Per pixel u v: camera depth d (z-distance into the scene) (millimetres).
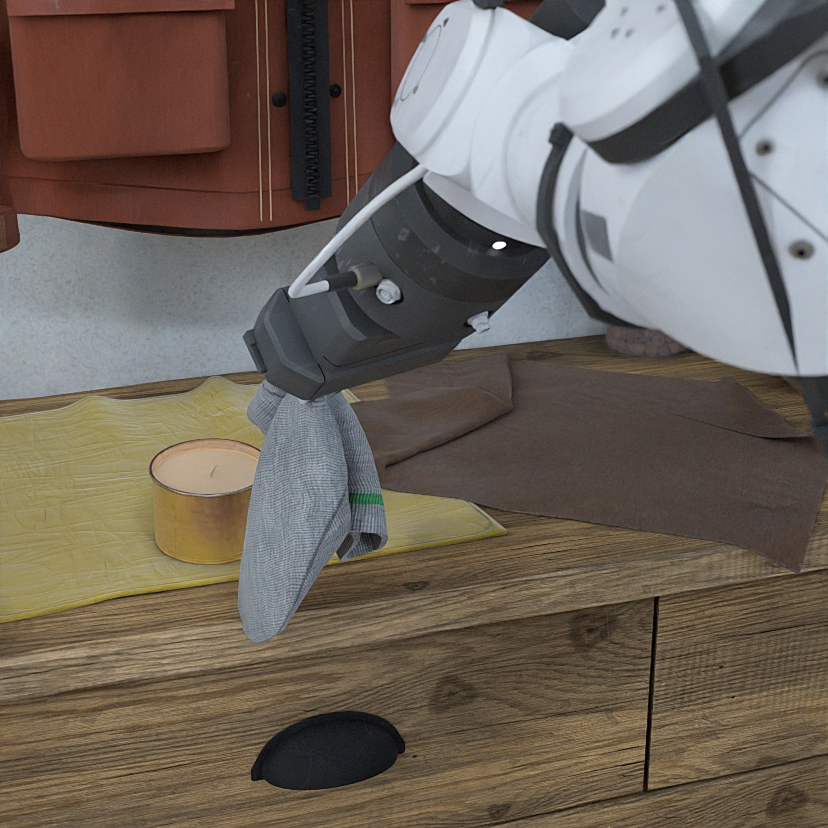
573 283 463
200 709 941
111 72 1019
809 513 1059
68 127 1022
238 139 1100
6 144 1068
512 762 1033
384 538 888
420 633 962
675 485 1105
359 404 1260
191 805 963
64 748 920
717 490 1096
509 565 986
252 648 925
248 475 998
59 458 1157
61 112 1017
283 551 856
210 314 1332
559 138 455
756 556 1025
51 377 1306
